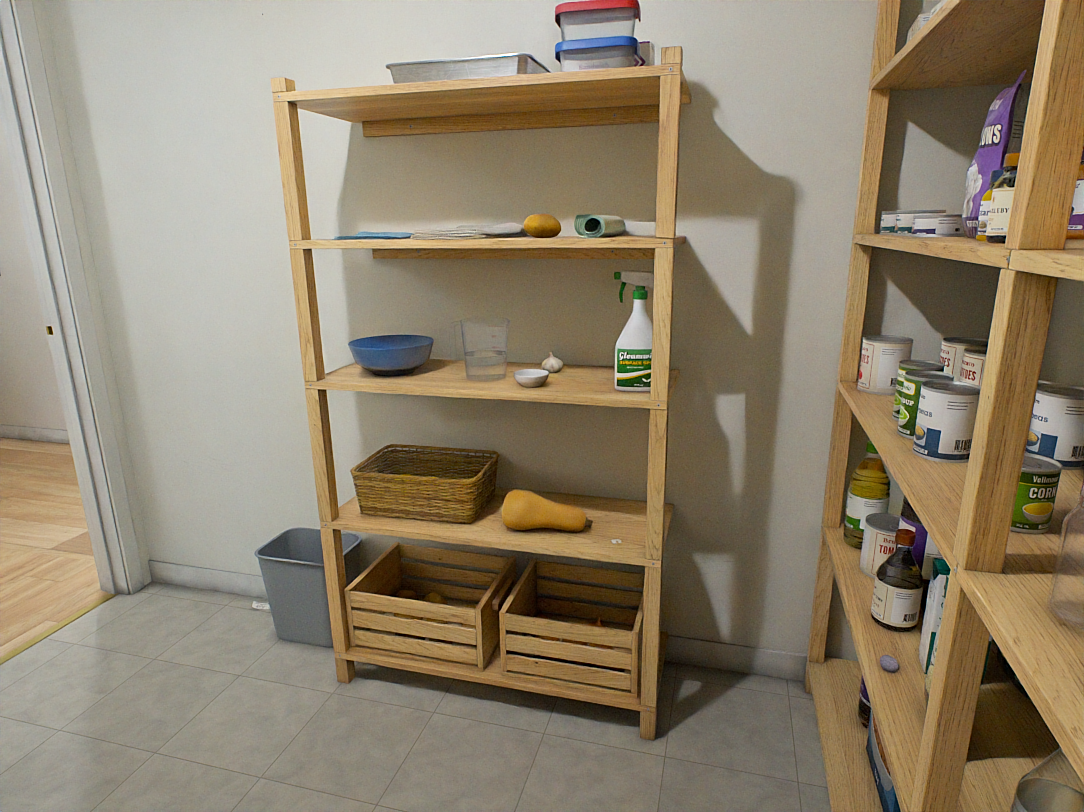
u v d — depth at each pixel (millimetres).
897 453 1100
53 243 2053
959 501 909
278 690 1876
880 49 1409
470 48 1683
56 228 2041
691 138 1603
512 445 1942
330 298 1974
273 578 2026
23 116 1960
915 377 1149
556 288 1786
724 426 1764
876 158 1463
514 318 1839
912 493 940
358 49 1759
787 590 1837
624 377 1511
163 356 2192
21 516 3041
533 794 1523
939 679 782
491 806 1493
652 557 1546
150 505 2382
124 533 2328
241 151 1925
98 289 2188
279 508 2231
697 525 1856
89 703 1833
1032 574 720
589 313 1780
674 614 1947
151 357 2207
